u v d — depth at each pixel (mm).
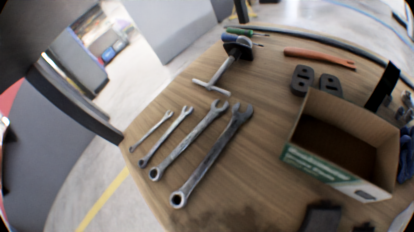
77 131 1124
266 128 222
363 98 166
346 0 1362
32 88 613
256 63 325
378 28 689
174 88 384
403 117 89
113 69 2633
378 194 57
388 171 63
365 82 177
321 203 124
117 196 758
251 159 202
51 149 911
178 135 281
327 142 163
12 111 443
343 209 103
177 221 180
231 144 229
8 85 54
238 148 220
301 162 143
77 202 837
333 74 223
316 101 167
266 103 249
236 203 171
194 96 332
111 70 2671
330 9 1240
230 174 200
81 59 1671
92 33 2788
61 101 191
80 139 1175
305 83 219
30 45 70
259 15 1622
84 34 2529
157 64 1694
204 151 239
